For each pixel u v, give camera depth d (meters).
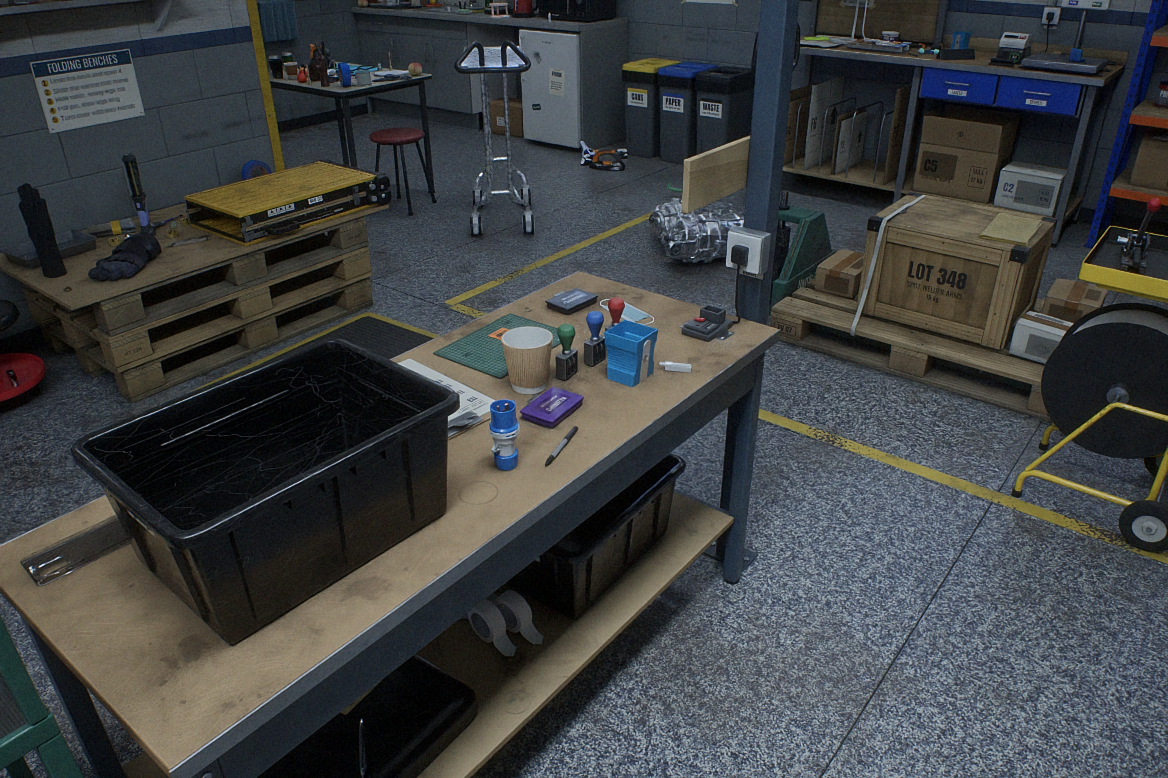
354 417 1.487
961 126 4.702
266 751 1.121
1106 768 1.820
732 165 1.852
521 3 6.391
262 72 4.092
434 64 7.068
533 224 4.815
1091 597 2.282
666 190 5.604
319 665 1.116
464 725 1.655
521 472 1.495
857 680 2.048
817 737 1.907
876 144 5.522
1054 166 4.926
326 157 6.442
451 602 1.345
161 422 1.262
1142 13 4.440
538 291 2.196
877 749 1.877
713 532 2.184
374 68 5.458
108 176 3.681
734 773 1.829
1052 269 4.366
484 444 1.574
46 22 3.310
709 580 2.362
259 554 1.101
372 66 5.556
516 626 1.864
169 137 3.840
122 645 1.143
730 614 2.247
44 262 3.127
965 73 4.557
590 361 1.827
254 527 1.076
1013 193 4.687
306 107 7.328
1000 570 2.382
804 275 3.832
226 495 1.373
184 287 3.480
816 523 2.575
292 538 1.147
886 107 5.484
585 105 6.318
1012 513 2.606
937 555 2.441
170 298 3.383
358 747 1.585
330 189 3.656
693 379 1.784
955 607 2.258
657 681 2.053
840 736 1.908
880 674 2.063
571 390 1.747
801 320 3.553
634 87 6.127
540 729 1.934
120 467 1.230
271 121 4.209
